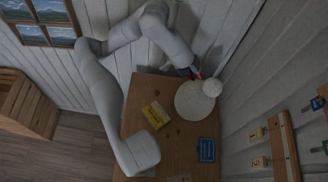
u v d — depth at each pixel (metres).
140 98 0.835
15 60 0.968
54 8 0.596
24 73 1.106
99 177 1.425
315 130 0.305
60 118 1.623
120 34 0.495
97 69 0.528
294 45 0.390
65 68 1.022
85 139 1.564
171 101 0.844
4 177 1.304
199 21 0.660
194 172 0.703
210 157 0.723
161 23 0.422
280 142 0.373
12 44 0.831
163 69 0.574
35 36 0.732
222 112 0.830
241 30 0.667
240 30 0.673
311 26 0.338
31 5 0.578
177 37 0.485
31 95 1.168
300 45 0.369
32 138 1.493
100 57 0.640
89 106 1.547
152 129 0.772
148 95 0.846
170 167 0.704
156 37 0.456
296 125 0.358
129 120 0.780
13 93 0.977
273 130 0.407
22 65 1.022
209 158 0.721
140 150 0.401
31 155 1.421
